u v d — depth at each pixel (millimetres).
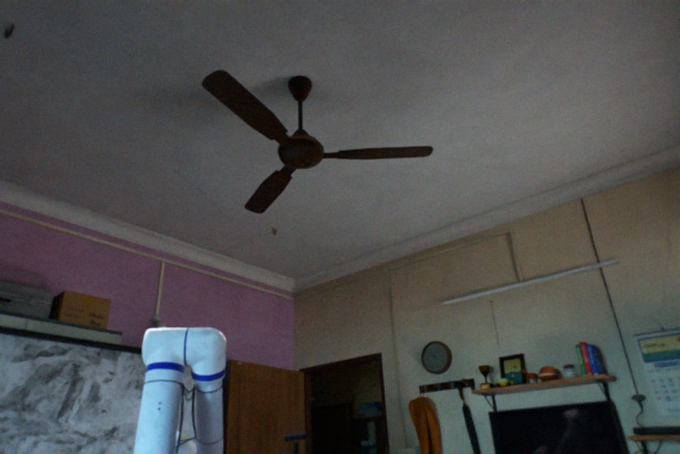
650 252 3039
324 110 2632
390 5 2059
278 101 2558
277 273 4764
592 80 2503
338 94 2525
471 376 3537
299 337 4770
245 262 4489
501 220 3726
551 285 3361
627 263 3102
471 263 3797
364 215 3728
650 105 2695
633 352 2943
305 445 4384
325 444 7081
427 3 2057
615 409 2918
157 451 1624
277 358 4577
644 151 3087
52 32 2134
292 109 2617
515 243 3611
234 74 2380
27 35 2147
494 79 2470
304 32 2168
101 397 2628
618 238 3178
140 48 2223
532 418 3120
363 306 4363
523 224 3619
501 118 2746
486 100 2608
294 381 4455
